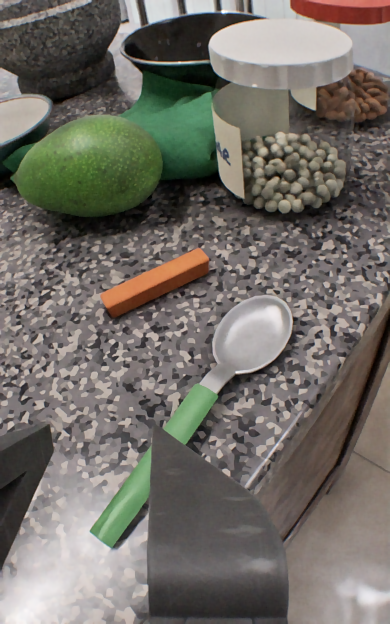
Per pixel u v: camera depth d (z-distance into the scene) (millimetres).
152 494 85
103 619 179
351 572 852
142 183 296
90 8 401
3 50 423
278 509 523
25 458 126
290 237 291
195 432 225
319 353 237
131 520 199
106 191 293
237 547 64
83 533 204
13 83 545
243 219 308
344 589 834
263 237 295
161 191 343
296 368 235
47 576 194
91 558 196
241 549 63
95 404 244
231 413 227
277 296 265
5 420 248
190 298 275
